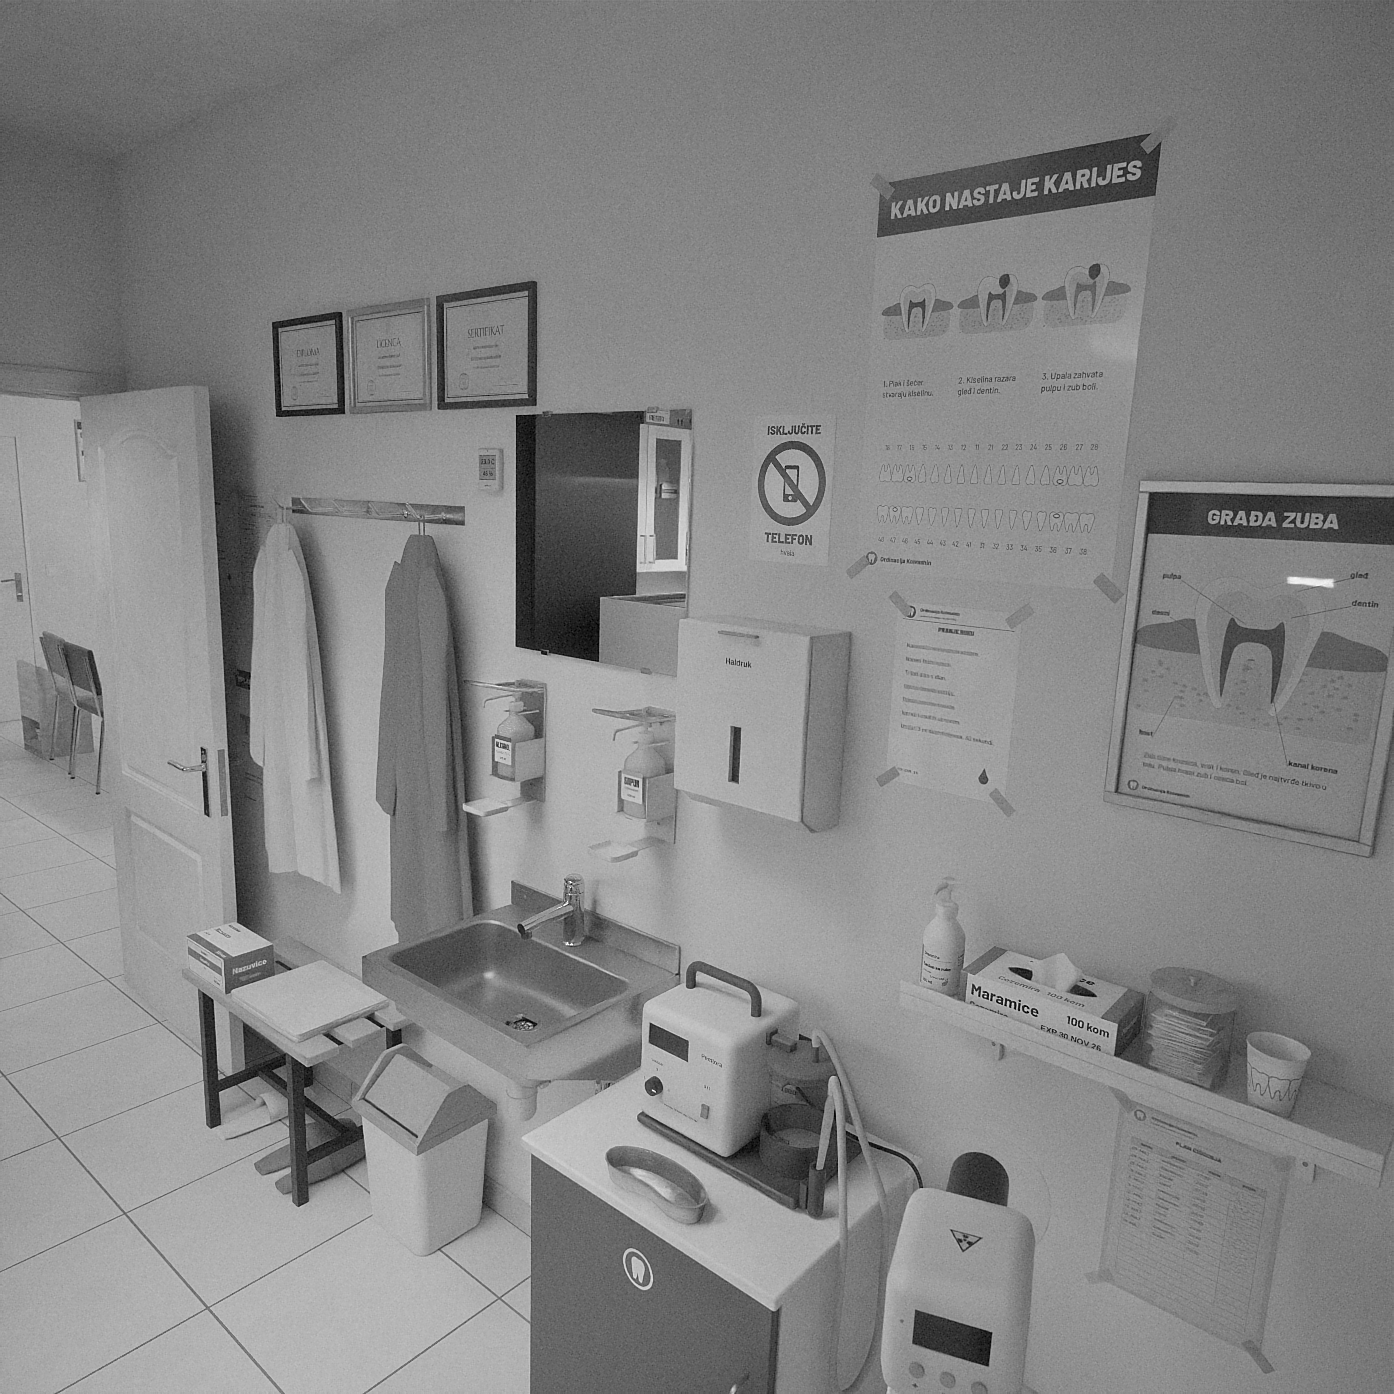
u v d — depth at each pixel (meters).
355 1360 2.146
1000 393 1.504
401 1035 2.759
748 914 1.945
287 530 2.711
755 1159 1.672
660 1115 1.744
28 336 3.195
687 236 1.839
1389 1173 1.304
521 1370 2.137
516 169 2.100
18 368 3.174
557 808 2.266
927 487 1.597
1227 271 1.296
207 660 2.888
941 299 1.544
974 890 1.632
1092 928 1.515
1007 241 1.470
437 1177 2.414
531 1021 2.147
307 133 2.566
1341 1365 1.369
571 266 2.034
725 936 1.990
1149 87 1.327
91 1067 3.173
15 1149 2.774
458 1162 2.457
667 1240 1.535
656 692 2.028
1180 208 1.321
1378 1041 1.294
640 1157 1.666
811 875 1.837
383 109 2.357
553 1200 1.727
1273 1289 1.413
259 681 2.854
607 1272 1.657
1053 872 1.543
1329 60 1.201
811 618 1.769
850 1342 1.636
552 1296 1.762
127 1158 2.755
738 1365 1.487
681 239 1.849
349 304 2.540
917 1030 1.733
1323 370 1.243
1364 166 1.192
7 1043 3.288
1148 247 1.351
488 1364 2.149
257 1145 2.830
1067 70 1.389
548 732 2.254
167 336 3.192
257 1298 2.299
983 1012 1.457
